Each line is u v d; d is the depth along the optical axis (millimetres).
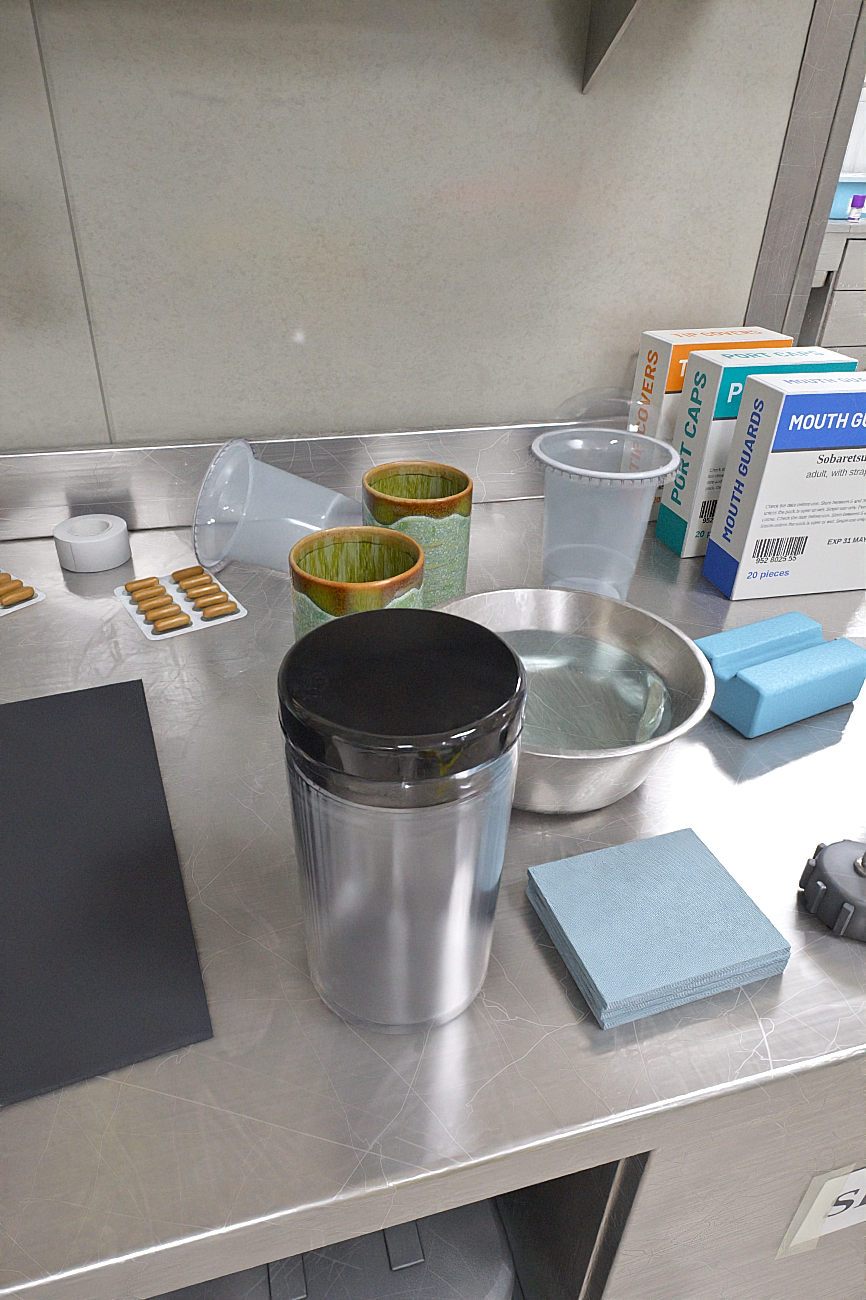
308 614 424
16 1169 261
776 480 551
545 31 578
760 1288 461
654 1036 306
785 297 731
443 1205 276
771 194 682
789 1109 341
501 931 344
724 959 317
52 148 539
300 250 610
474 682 252
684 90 622
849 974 331
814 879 355
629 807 411
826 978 330
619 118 620
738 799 418
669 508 664
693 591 610
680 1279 417
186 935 334
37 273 573
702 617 577
